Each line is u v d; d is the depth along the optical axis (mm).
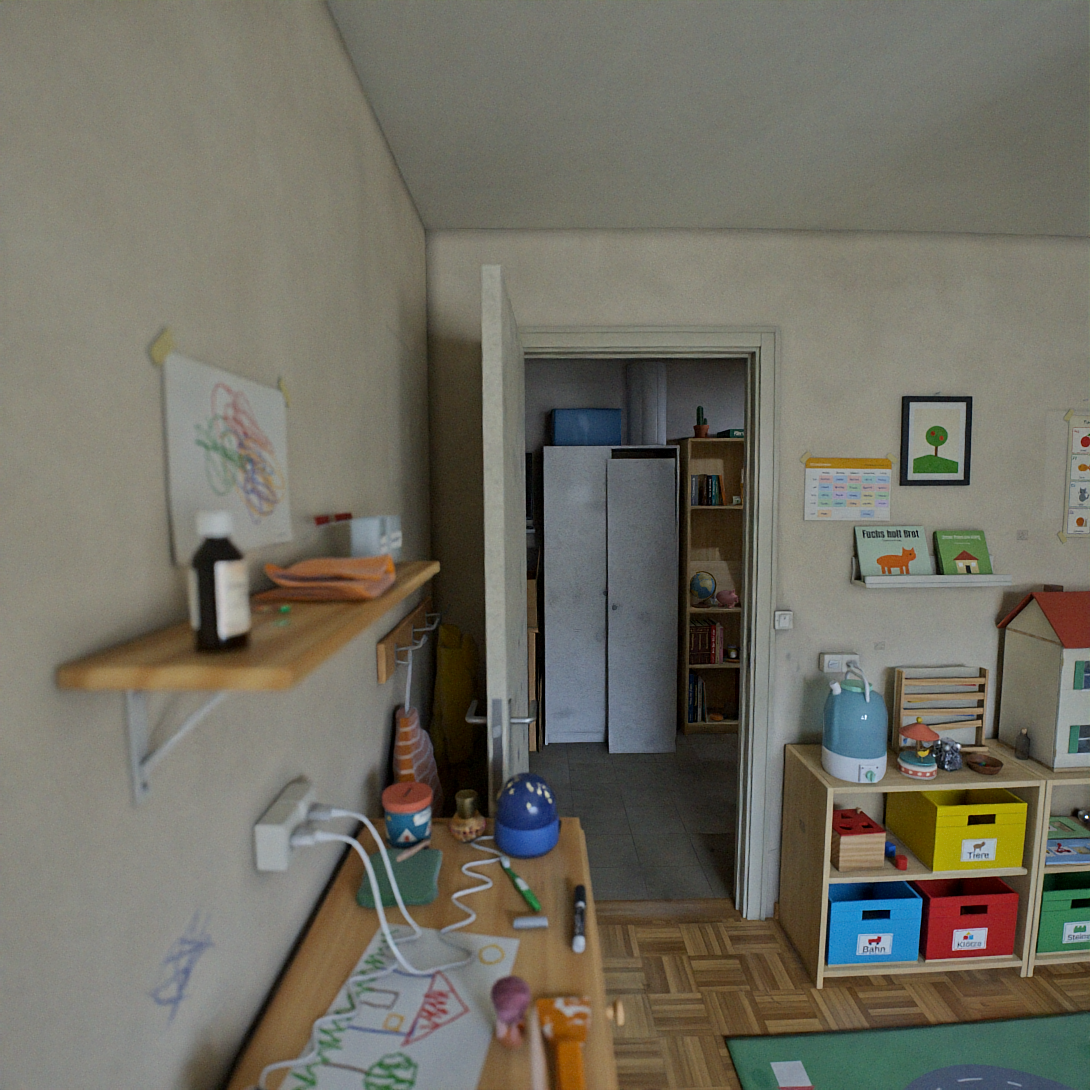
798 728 2179
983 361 2082
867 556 2086
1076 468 2108
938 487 2115
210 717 681
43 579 447
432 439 2096
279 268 874
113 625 524
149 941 559
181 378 626
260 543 809
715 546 4137
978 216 1921
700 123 1444
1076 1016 1718
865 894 2171
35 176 434
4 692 410
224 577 493
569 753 3700
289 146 904
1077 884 2076
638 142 1528
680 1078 1601
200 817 655
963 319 2071
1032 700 1984
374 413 1392
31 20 423
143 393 568
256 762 791
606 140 1519
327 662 1068
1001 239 2050
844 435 2100
